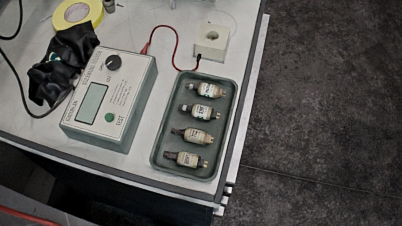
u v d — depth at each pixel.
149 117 0.693
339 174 1.577
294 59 1.885
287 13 2.049
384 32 2.011
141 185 0.638
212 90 0.689
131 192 0.924
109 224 1.463
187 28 0.800
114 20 0.814
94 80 0.648
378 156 1.617
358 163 1.602
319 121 1.709
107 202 1.329
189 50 0.770
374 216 1.473
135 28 0.801
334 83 1.816
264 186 1.555
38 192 1.116
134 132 0.651
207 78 0.718
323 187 1.549
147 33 0.793
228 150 0.657
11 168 0.924
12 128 0.677
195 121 0.686
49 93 0.694
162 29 0.799
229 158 0.649
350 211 1.490
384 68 1.874
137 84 0.644
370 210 1.488
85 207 1.495
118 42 0.781
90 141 0.628
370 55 1.916
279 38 1.953
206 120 0.688
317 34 1.976
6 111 0.696
